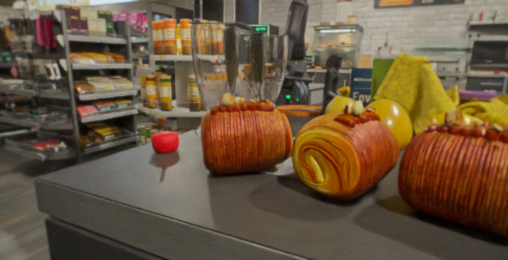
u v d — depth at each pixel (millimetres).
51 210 346
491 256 218
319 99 1342
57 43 2727
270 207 286
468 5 3947
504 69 3851
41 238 1858
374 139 283
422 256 217
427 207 258
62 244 341
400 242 233
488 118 495
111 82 3120
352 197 285
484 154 230
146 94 2223
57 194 334
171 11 5328
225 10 5475
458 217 244
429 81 546
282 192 319
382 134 300
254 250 231
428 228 254
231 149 334
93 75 3256
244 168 354
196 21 1456
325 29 4301
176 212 274
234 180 350
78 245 327
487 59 3620
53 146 2747
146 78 2144
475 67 3976
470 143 240
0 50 3886
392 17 4348
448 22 4073
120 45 3306
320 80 4268
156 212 274
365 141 272
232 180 350
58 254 349
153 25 2154
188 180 348
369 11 4463
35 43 2614
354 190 274
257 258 231
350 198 287
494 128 242
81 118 2810
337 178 280
